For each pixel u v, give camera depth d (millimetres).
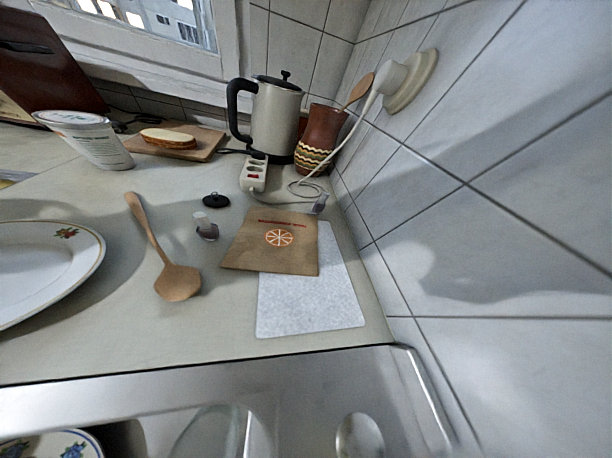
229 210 313
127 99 543
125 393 132
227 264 228
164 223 259
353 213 352
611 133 90
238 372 156
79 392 128
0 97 296
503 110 135
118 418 124
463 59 170
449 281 158
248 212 314
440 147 183
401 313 207
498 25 144
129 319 166
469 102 160
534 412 103
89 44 457
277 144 458
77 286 160
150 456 191
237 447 209
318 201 334
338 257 287
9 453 166
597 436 84
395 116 259
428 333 172
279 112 392
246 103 518
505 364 118
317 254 276
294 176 478
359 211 329
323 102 577
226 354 163
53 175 278
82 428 194
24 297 156
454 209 162
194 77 530
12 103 305
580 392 90
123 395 132
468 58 165
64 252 192
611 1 94
